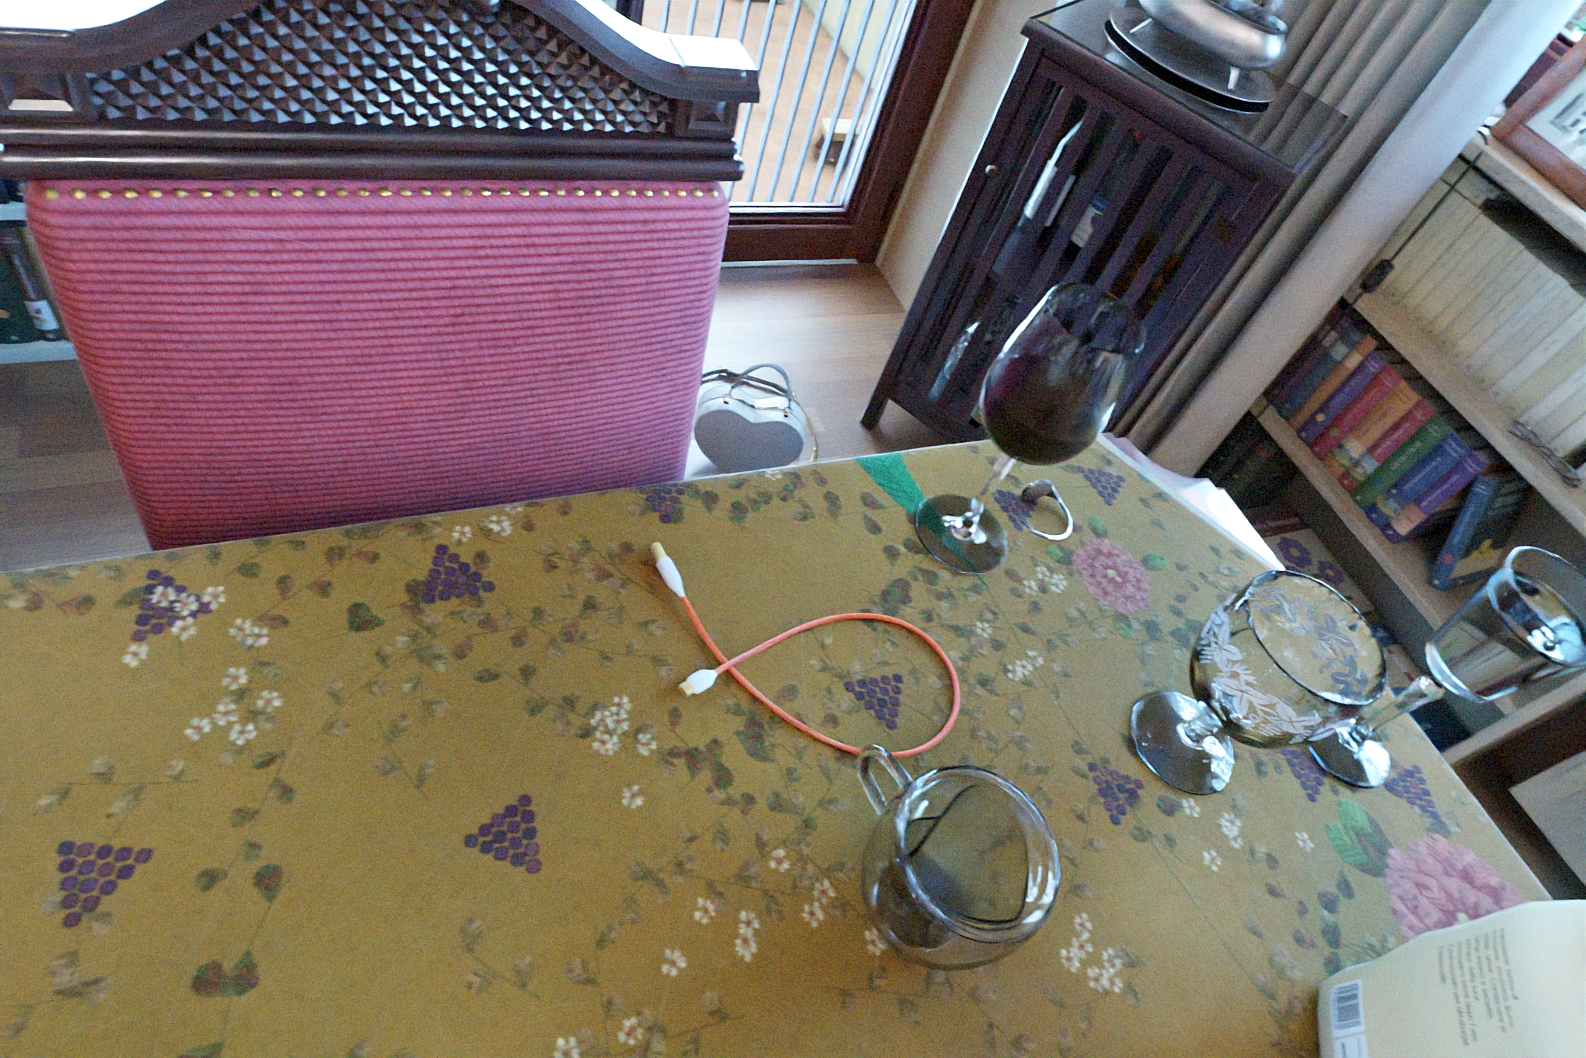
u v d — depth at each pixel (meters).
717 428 1.650
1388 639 1.876
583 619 0.583
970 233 1.561
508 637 0.561
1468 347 1.523
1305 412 1.777
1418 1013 0.467
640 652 0.579
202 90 0.525
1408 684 1.809
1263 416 1.822
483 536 0.599
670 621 0.599
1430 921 0.607
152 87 0.513
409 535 0.584
